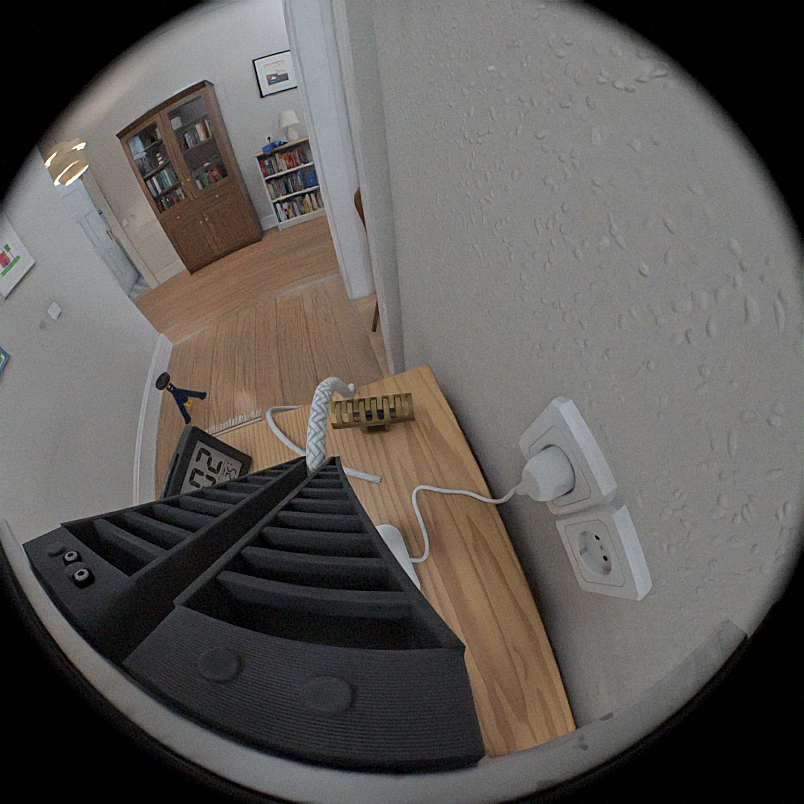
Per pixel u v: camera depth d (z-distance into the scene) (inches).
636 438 3.80
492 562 9.18
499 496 12.42
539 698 5.15
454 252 8.88
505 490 11.47
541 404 7.07
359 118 8.06
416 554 9.68
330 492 2.58
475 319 9.43
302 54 15.10
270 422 12.52
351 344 59.46
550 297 5.26
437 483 11.11
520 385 7.94
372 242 18.12
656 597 2.84
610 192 2.49
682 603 2.00
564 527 6.40
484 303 8.37
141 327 52.62
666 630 2.14
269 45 27.24
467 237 7.59
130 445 41.14
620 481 4.39
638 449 3.77
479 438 13.06
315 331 62.54
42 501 12.88
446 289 10.92
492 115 3.58
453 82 3.63
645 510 3.61
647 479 3.56
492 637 7.44
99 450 30.86
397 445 12.10
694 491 2.35
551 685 5.43
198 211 69.42
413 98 5.50
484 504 10.46
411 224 11.58
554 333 5.60
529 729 4.08
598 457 4.91
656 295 2.60
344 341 60.08
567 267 4.36
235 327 67.04
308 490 2.59
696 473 2.33
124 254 94.36
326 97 24.04
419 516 10.30
